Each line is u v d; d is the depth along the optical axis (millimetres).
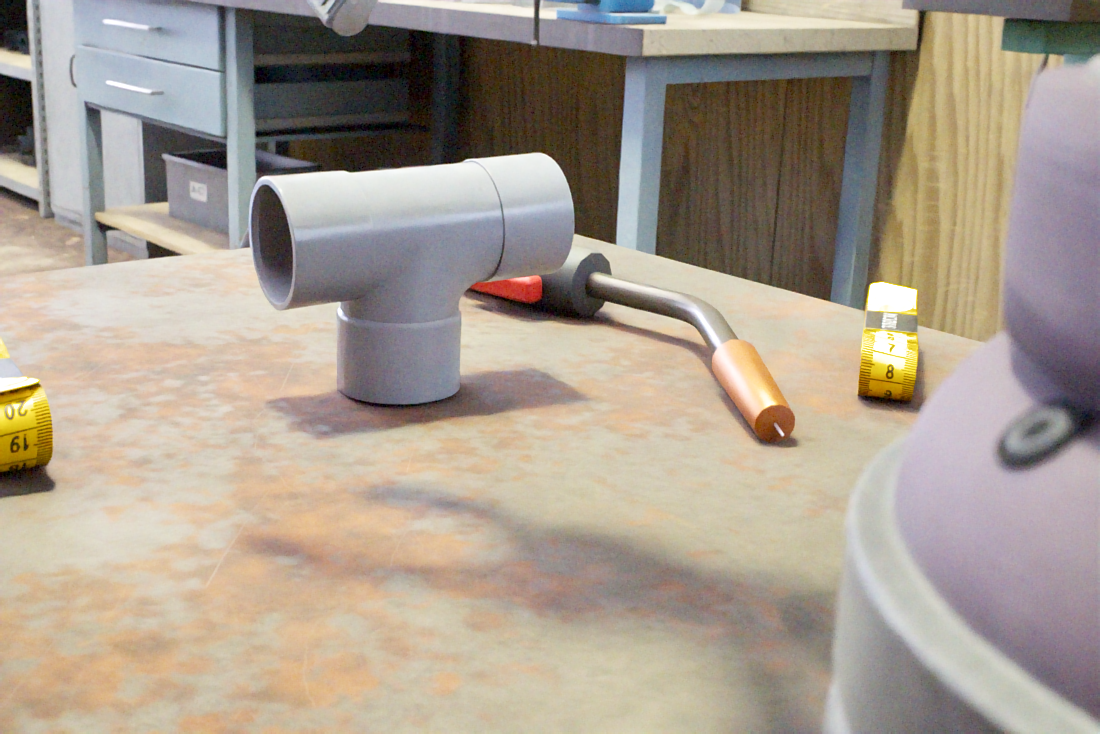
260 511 414
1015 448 119
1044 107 123
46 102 4922
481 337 605
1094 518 108
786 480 457
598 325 633
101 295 646
